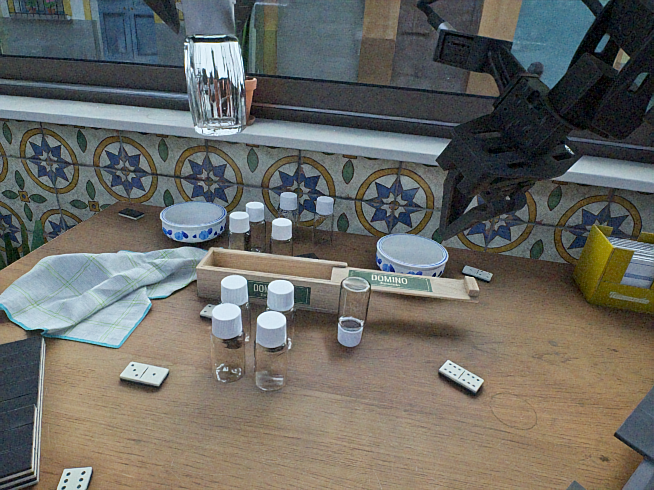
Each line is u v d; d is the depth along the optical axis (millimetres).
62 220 997
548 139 277
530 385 483
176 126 798
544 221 787
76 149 900
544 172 284
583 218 771
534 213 784
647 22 212
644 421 397
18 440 346
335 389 459
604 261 621
